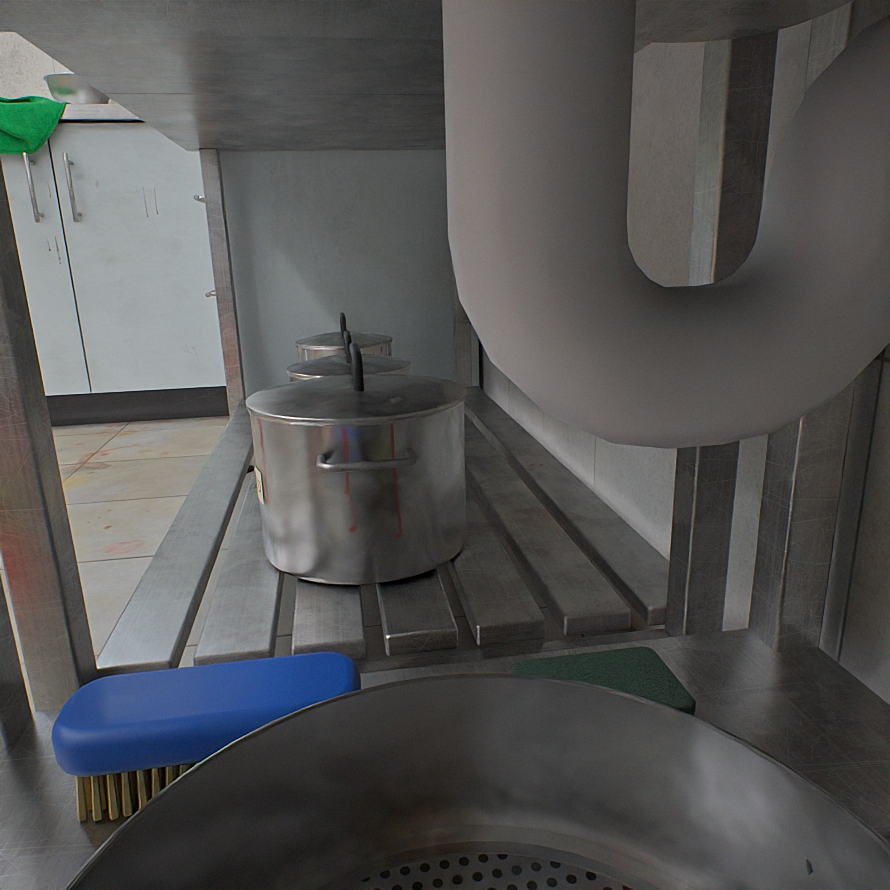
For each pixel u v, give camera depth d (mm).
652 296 140
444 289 1627
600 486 982
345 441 632
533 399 149
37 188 1843
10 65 2259
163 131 1192
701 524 566
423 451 660
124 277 1935
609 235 131
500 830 343
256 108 1019
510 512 853
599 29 120
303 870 320
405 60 777
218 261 1459
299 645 581
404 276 1605
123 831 242
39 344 1947
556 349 134
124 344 1983
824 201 141
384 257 1586
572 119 121
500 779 338
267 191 1510
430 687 323
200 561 742
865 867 236
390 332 1634
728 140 485
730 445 550
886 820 354
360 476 642
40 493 475
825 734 416
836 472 467
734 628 664
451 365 1679
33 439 466
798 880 265
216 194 1424
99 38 667
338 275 1581
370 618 955
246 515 867
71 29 321
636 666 433
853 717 430
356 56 755
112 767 354
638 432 146
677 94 698
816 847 255
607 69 122
